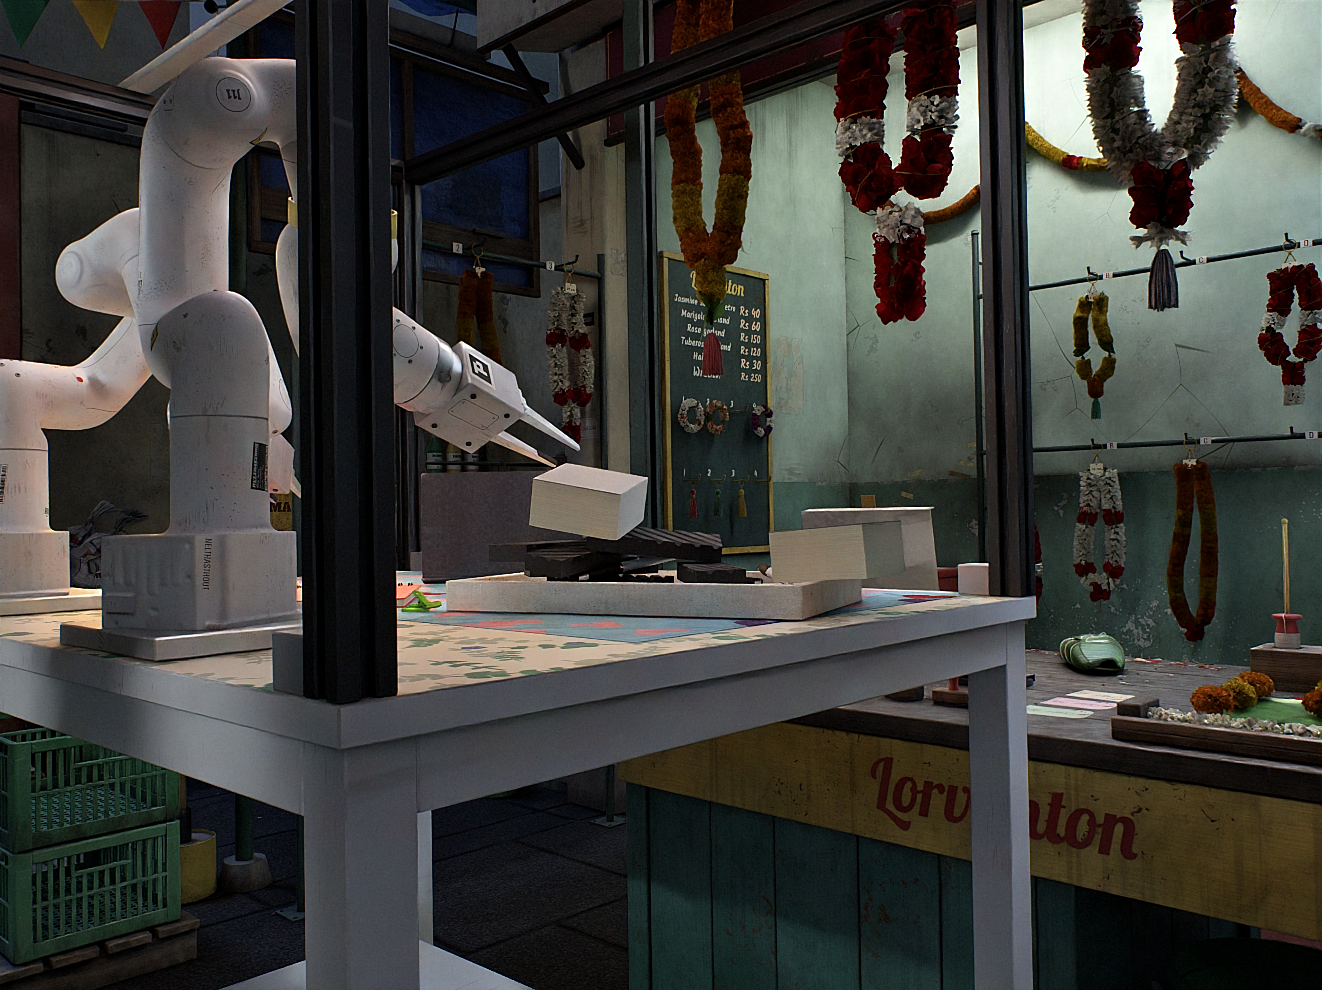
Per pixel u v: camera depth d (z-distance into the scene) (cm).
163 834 248.4
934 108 147.1
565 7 331.7
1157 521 380.3
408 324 102.9
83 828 236.4
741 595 104.5
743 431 418.0
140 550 88.1
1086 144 397.6
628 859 196.1
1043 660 206.9
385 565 64.1
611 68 364.0
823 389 458.0
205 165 98.5
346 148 62.8
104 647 87.7
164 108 95.1
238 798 302.9
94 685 86.0
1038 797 140.7
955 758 148.9
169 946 249.1
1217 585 366.7
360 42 64.6
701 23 177.4
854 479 467.8
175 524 92.0
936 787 150.9
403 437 208.7
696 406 389.4
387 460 64.3
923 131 147.9
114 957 240.6
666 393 387.2
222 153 95.5
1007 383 126.3
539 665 76.2
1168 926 166.0
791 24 148.2
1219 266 366.2
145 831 245.5
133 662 81.6
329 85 62.3
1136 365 385.3
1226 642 364.8
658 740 82.1
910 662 108.9
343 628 62.0
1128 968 155.0
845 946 164.2
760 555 426.0
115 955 240.7
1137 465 385.0
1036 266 410.9
